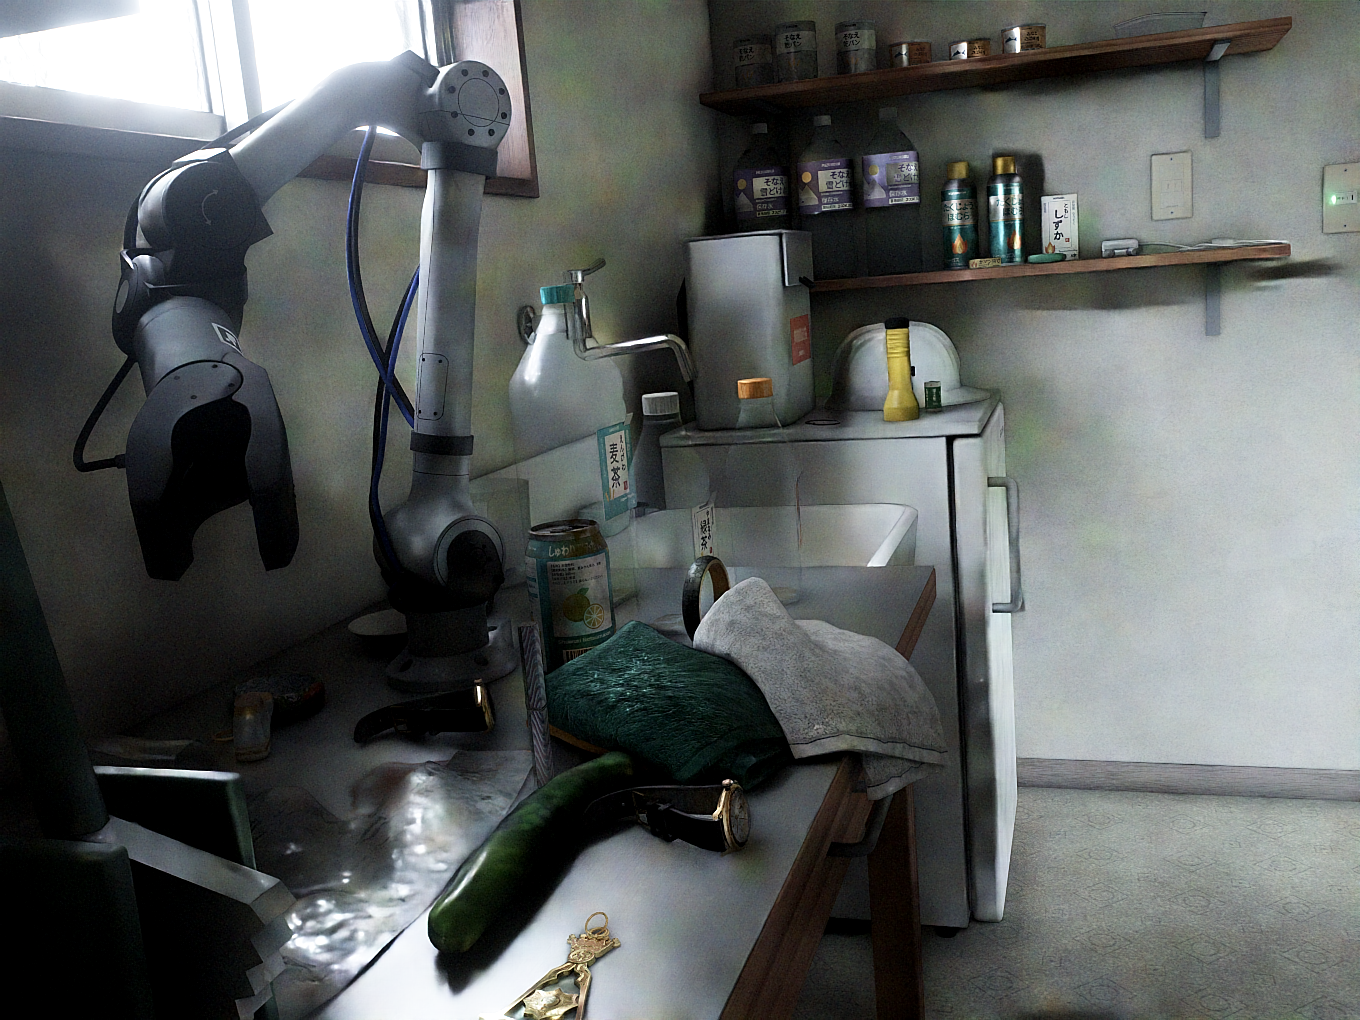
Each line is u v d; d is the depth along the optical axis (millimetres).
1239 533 2427
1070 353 2456
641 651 870
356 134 1464
